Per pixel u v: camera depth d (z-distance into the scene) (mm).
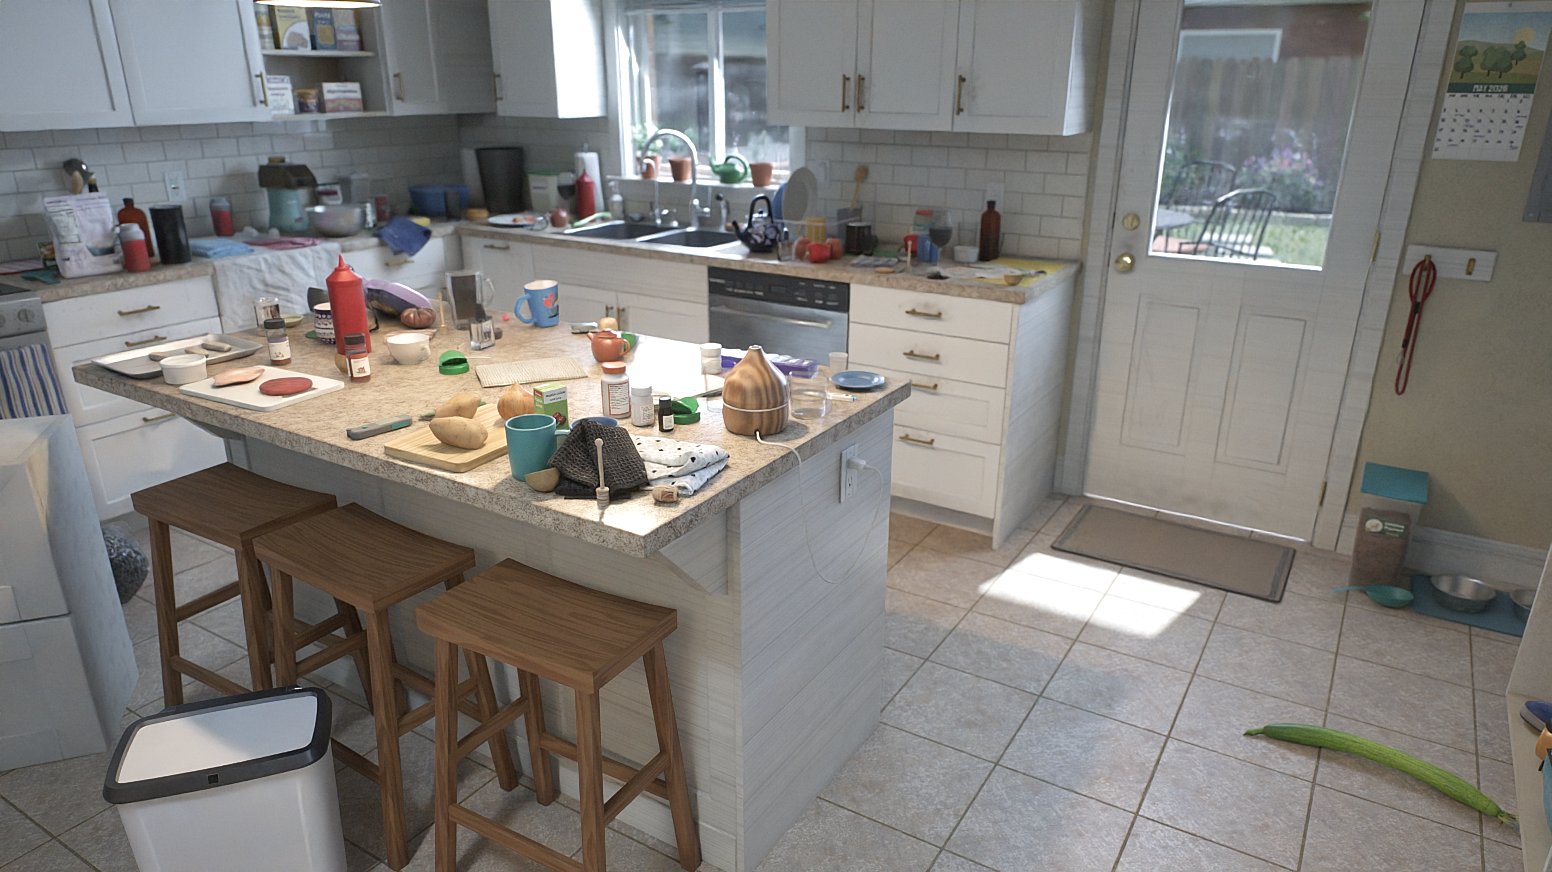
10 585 2241
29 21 3227
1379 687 2715
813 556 2045
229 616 3043
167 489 2374
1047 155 3603
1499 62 2861
